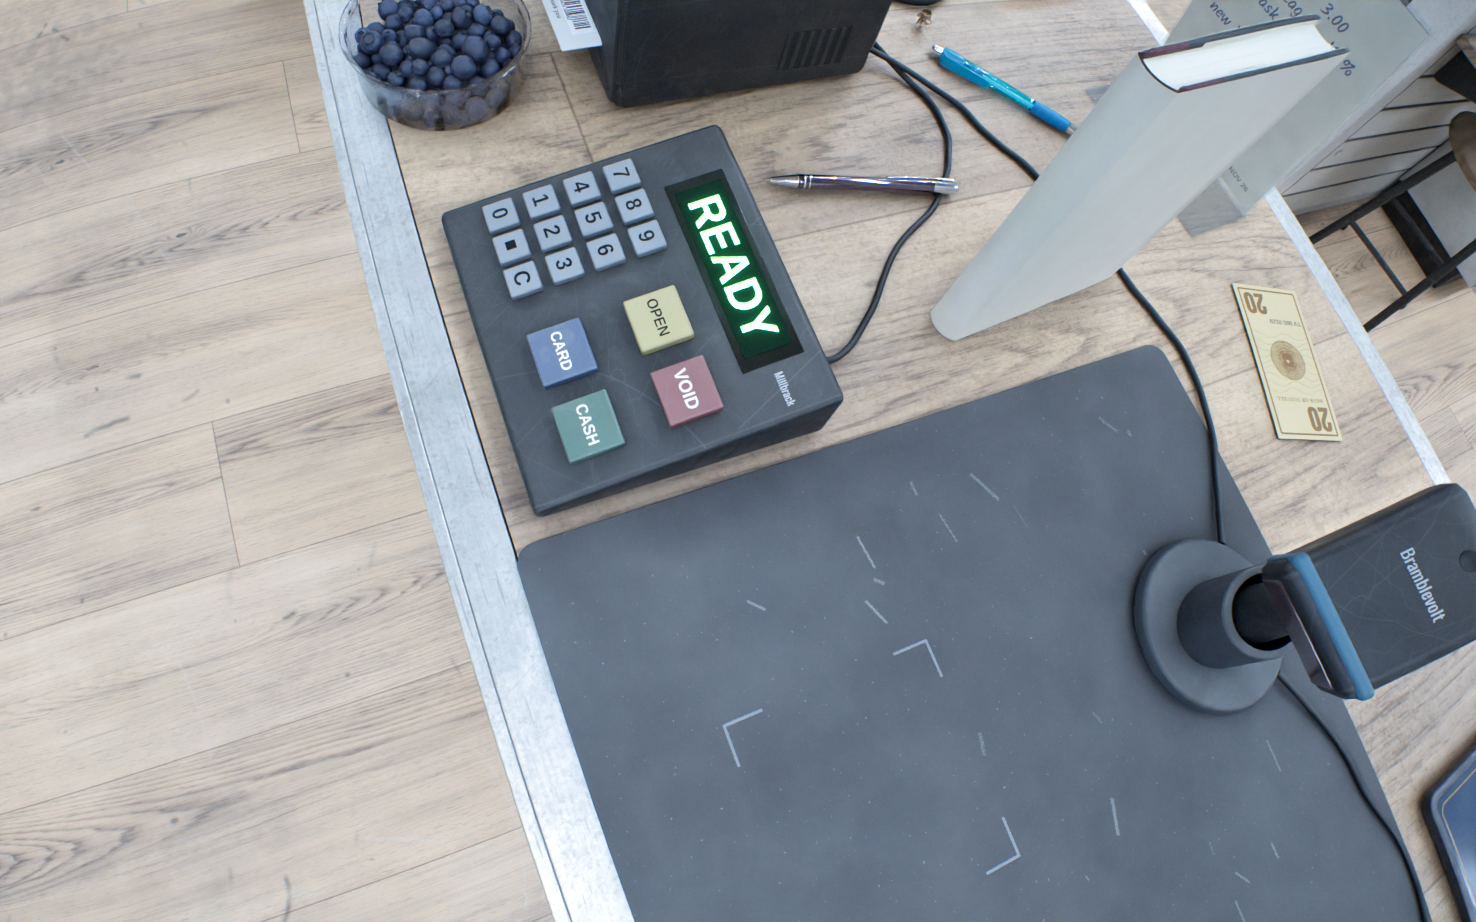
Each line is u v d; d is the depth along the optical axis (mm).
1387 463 546
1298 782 440
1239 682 440
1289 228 613
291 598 1117
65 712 995
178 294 1237
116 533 1093
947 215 538
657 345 414
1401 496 539
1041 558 457
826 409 418
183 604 1081
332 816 1030
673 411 403
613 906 354
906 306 504
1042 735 420
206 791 1005
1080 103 609
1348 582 313
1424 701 482
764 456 448
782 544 429
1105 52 641
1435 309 1872
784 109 542
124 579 1074
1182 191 434
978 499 462
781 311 427
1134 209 422
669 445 406
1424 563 305
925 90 577
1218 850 416
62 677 1010
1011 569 451
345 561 1151
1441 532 305
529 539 405
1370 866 430
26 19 1360
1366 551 313
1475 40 1193
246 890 974
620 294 430
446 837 1051
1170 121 328
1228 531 491
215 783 1011
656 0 435
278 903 977
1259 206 613
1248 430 527
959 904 381
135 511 1110
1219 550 469
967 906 381
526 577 396
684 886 360
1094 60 633
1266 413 536
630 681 388
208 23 1434
